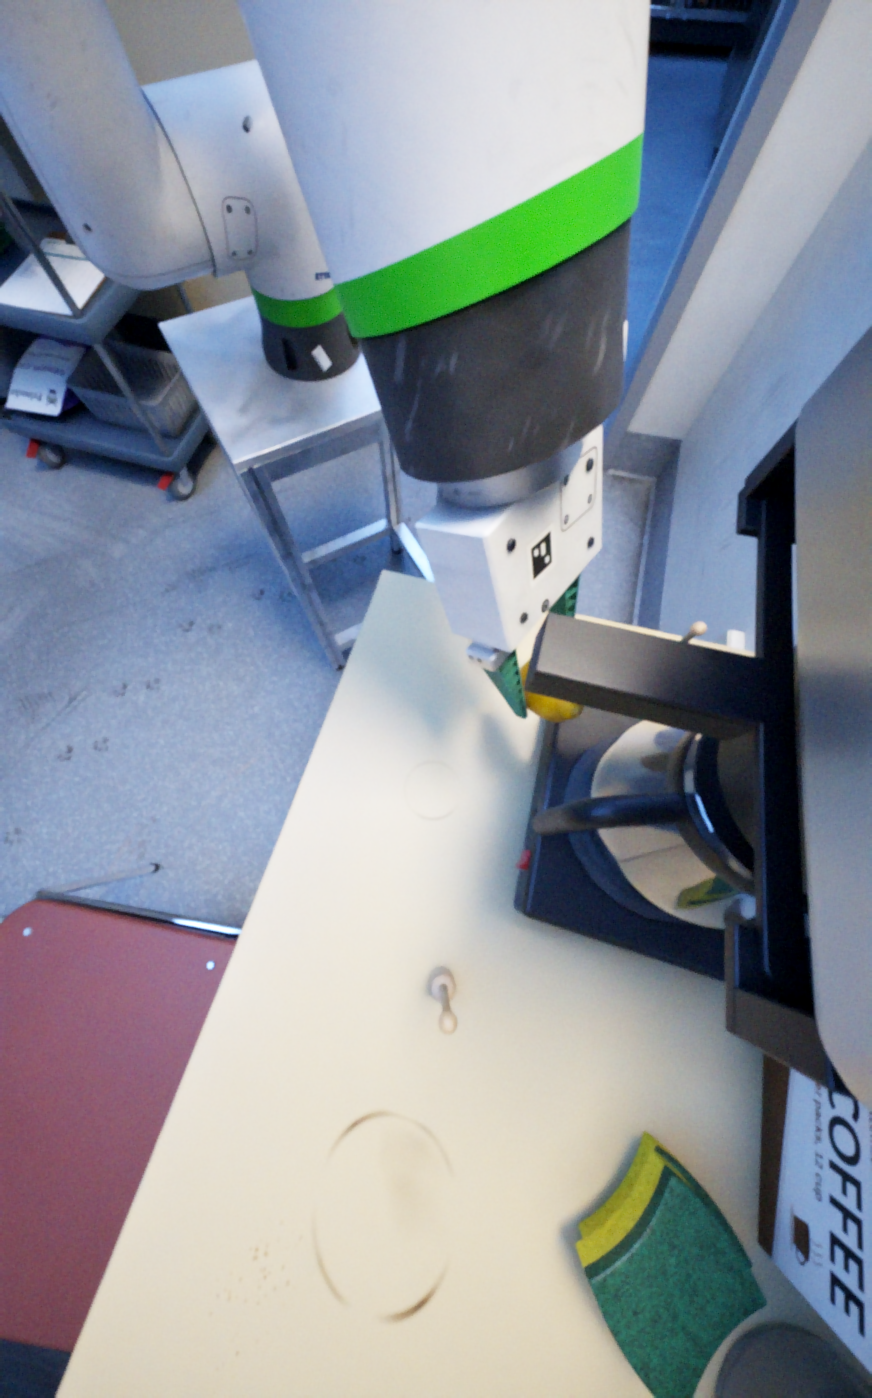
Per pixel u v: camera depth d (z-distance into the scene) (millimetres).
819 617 119
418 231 122
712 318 1153
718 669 152
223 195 484
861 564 111
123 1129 571
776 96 848
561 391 150
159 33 953
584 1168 331
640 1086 348
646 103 2591
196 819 1144
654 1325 266
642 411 1390
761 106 861
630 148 124
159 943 645
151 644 1339
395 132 110
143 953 641
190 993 622
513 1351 299
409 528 1502
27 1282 523
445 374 147
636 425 1431
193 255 514
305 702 1264
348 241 133
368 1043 359
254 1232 320
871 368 127
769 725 144
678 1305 269
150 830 1135
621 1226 292
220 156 468
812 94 844
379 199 120
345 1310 306
